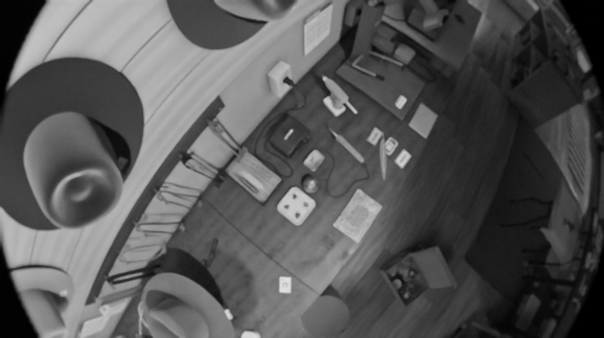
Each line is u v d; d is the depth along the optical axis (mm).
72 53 182
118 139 367
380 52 929
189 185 794
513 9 2439
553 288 1525
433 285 1473
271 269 859
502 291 1604
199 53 426
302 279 851
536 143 1904
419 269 1564
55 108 198
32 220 212
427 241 1744
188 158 592
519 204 1773
